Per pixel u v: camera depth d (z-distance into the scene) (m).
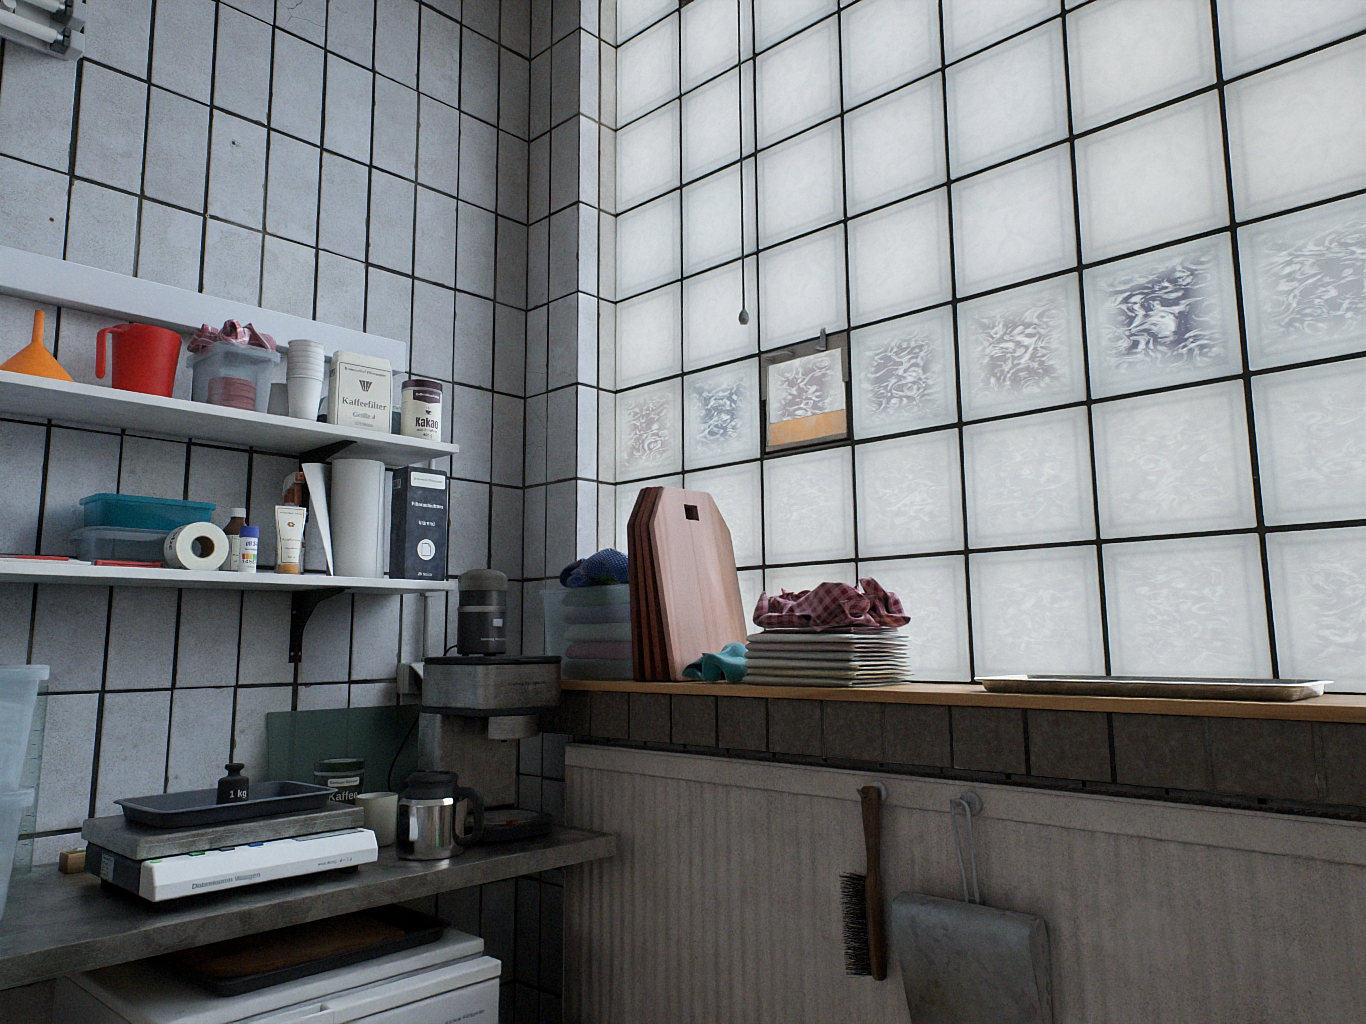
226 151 2.179
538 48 2.829
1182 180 1.686
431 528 2.206
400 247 2.471
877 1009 1.642
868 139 2.148
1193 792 1.459
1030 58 1.902
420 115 2.558
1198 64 1.688
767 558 2.226
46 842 1.803
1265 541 1.549
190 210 2.110
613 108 2.763
